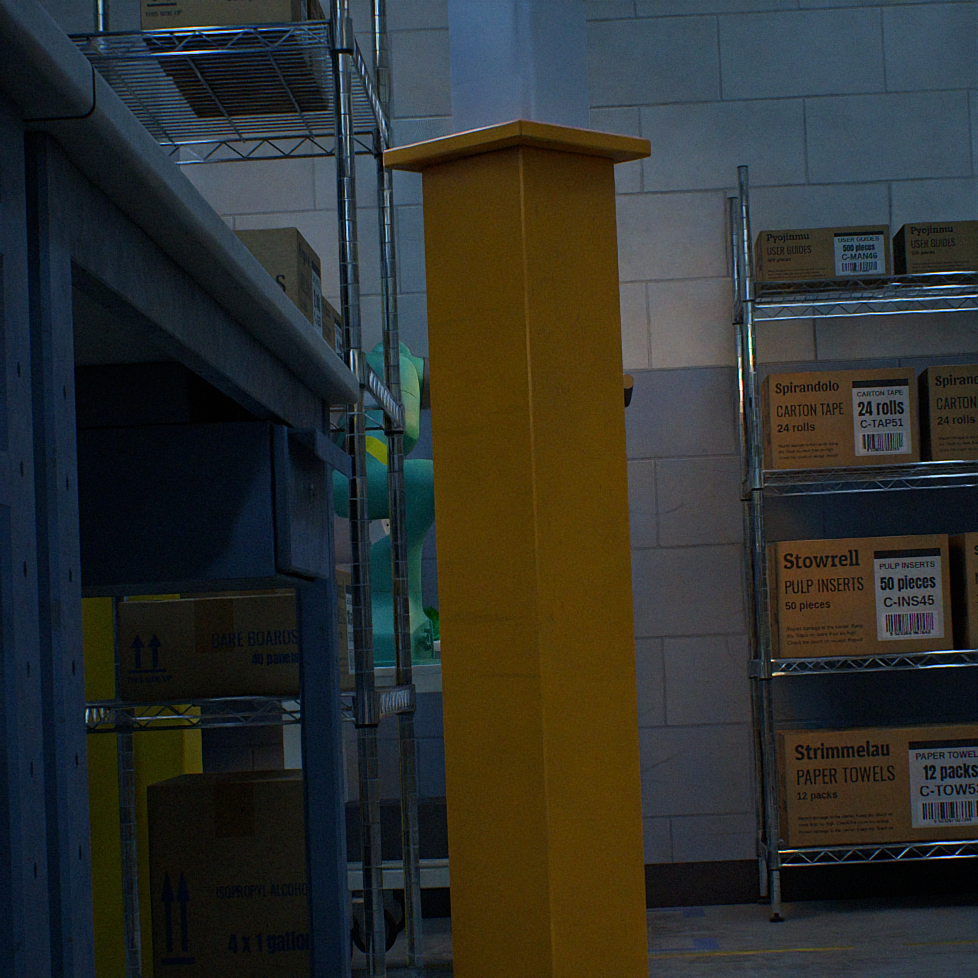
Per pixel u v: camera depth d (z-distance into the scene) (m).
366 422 5.640
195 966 3.502
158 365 2.833
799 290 6.418
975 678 6.667
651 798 6.678
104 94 1.606
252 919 3.504
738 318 6.675
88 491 2.827
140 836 4.360
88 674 4.375
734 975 5.221
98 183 1.786
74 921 1.590
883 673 6.675
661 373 6.725
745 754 6.676
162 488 2.825
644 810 6.678
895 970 5.172
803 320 6.720
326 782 3.279
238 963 3.501
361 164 6.772
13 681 1.456
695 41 6.760
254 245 3.541
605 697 1.939
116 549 2.823
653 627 6.697
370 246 6.762
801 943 5.720
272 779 3.516
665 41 6.763
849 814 6.267
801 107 6.744
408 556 5.523
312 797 3.279
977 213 6.719
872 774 6.269
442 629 1.961
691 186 6.744
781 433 6.308
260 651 3.517
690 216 6.741
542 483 1.905
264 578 2.841
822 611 6.290
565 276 1.936
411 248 6.759
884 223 6.725
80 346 2.666
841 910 6.378
